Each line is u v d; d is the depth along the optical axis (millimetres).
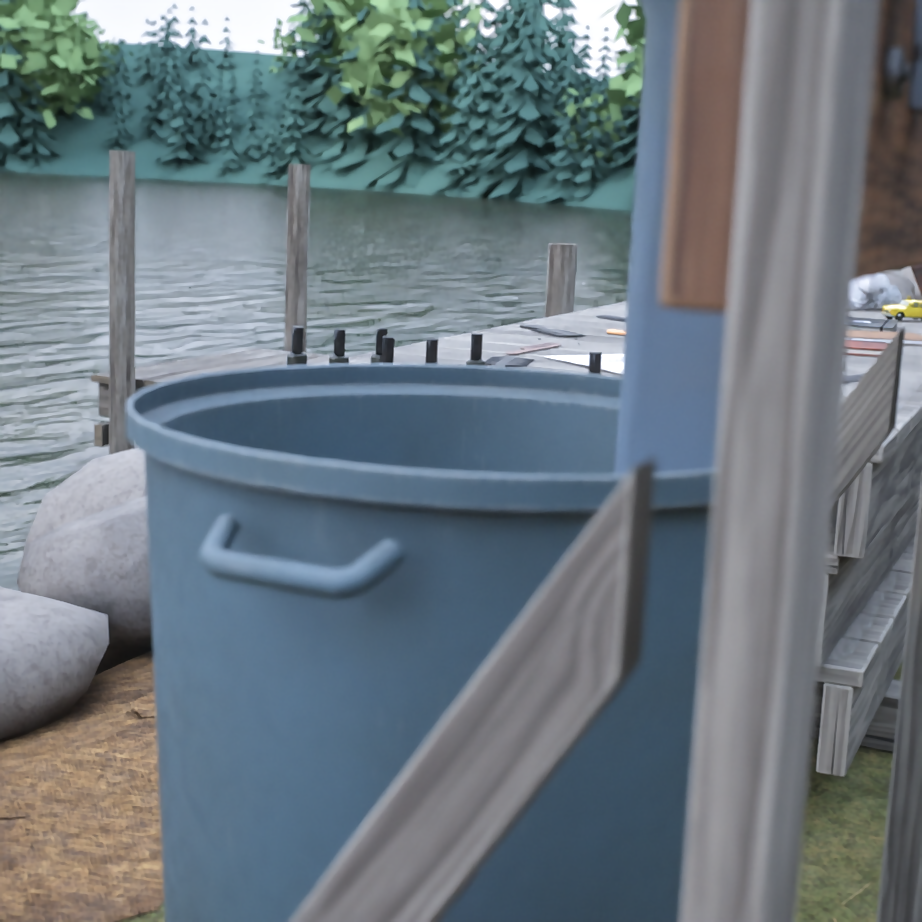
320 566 918
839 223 655
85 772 2121
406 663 969
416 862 757
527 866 1003
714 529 663
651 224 1079
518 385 1445
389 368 1433
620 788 1010
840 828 2053
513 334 2999
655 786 1026
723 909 688
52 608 2516
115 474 3731
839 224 655
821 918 1796
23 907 1733
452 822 745
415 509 945
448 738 738
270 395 1364
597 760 998
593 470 1417
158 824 1966
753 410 648
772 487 649
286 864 1033
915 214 1158
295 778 1014
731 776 677
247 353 6839
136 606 2779
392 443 1432
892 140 1011
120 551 2795
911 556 2589
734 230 642
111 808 2008
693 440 1096
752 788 674
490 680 724
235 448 975
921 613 1425
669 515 976
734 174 659
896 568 2502
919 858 1461
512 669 719
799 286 632
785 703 669
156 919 1723
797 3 615
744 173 634
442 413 1438
